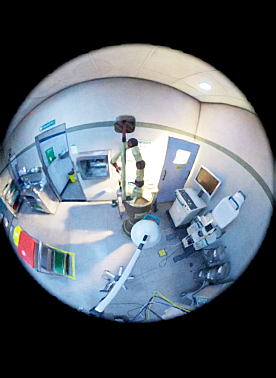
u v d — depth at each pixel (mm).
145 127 1307
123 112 1086
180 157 1810
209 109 818
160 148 1610
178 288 591
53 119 758
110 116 1092
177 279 790
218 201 1067
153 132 1384
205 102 806
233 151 674
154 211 2202
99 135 1257
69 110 796
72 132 1077
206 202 1367
